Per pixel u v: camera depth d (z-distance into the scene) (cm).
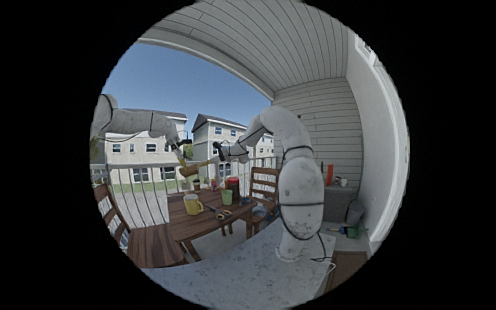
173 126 35.2
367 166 68.2
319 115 137.2
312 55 71.8
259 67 122.5
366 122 64.1
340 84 93.9
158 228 33.8
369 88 32.5
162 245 22.2
